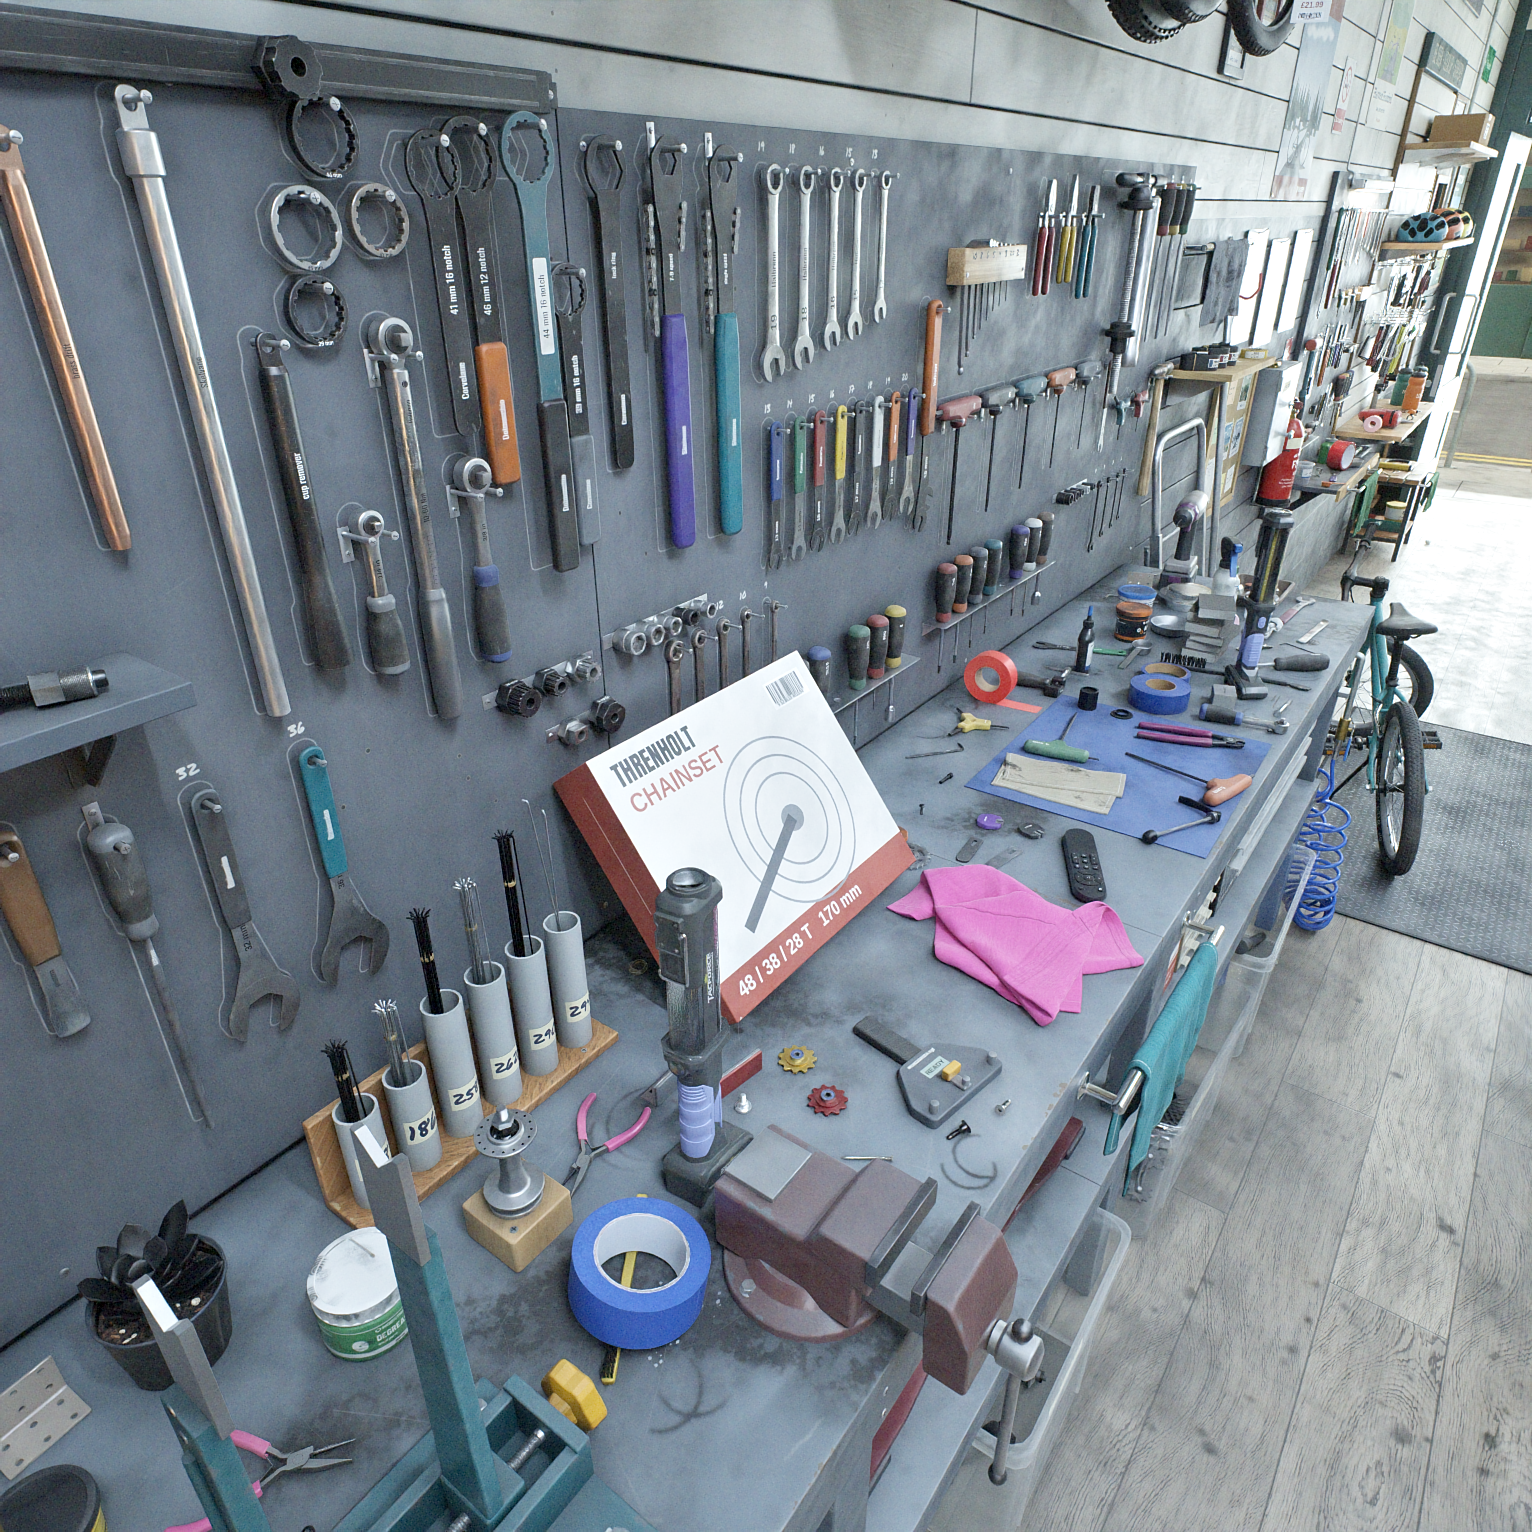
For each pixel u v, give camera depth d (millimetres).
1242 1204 2065
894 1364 858
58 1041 811
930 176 1468
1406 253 4333
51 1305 866
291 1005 961
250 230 761
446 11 855
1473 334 6454
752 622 1415
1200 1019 1415
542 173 913
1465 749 3785
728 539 1322
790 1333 859
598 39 982
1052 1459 1646
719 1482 767
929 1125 1060
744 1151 919
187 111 708
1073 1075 1126
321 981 998
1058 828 1576
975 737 1851
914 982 1263
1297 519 4678
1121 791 1661
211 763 849
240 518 787
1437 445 6722
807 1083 1118
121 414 726
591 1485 756
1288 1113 2272
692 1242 895
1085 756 1748
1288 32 1740
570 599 1126
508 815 1140
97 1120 854
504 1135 896
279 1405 819
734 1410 813
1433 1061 2408
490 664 1060
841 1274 828
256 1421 808
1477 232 5596
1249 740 1829
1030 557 2080
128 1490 765
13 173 626
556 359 976
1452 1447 1659
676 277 1092
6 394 670
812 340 1350
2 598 699
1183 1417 1702
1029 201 1729
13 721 662
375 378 869
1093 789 1669
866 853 1358
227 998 921
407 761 1009
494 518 1013
